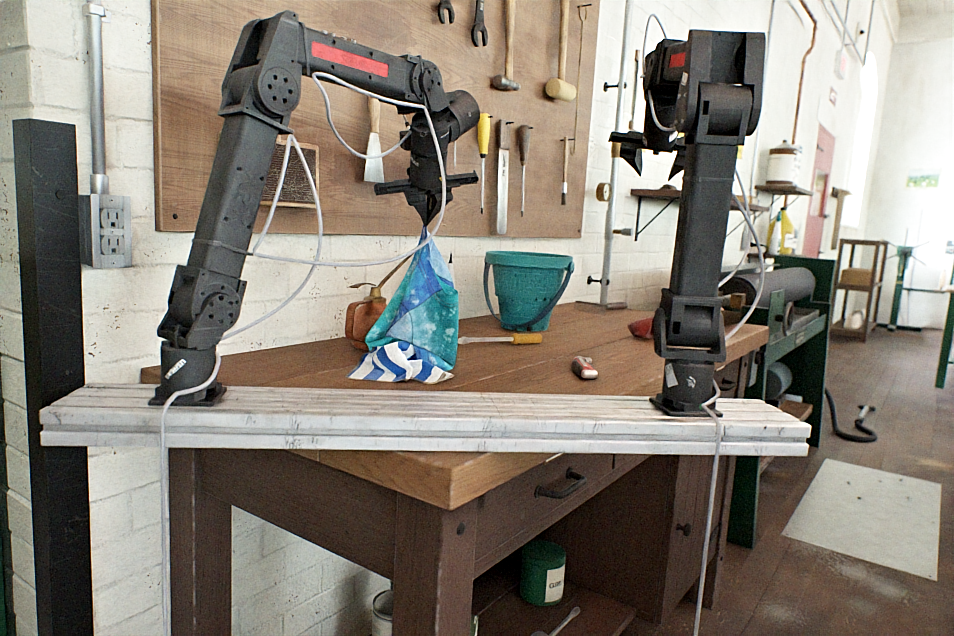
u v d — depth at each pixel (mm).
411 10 1460
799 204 5419
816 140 5638
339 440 760
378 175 1404
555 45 1969
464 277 1792
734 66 799
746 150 3902
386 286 1547
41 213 938
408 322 1112
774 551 2465
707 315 841
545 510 1028
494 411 808
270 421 748
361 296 1485
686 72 796
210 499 1134
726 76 803
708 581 2050
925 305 9224
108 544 1089
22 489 1061
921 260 9202
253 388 850
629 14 2231
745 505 2466
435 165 1026
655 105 1060
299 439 755
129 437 733
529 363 1286
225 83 806
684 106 795
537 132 1954
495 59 1736
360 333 1318
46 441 724
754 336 1837
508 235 1902
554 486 1042
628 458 1293
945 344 5352
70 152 958
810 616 2057
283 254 1295
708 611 2053
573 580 1785
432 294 1144
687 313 842
